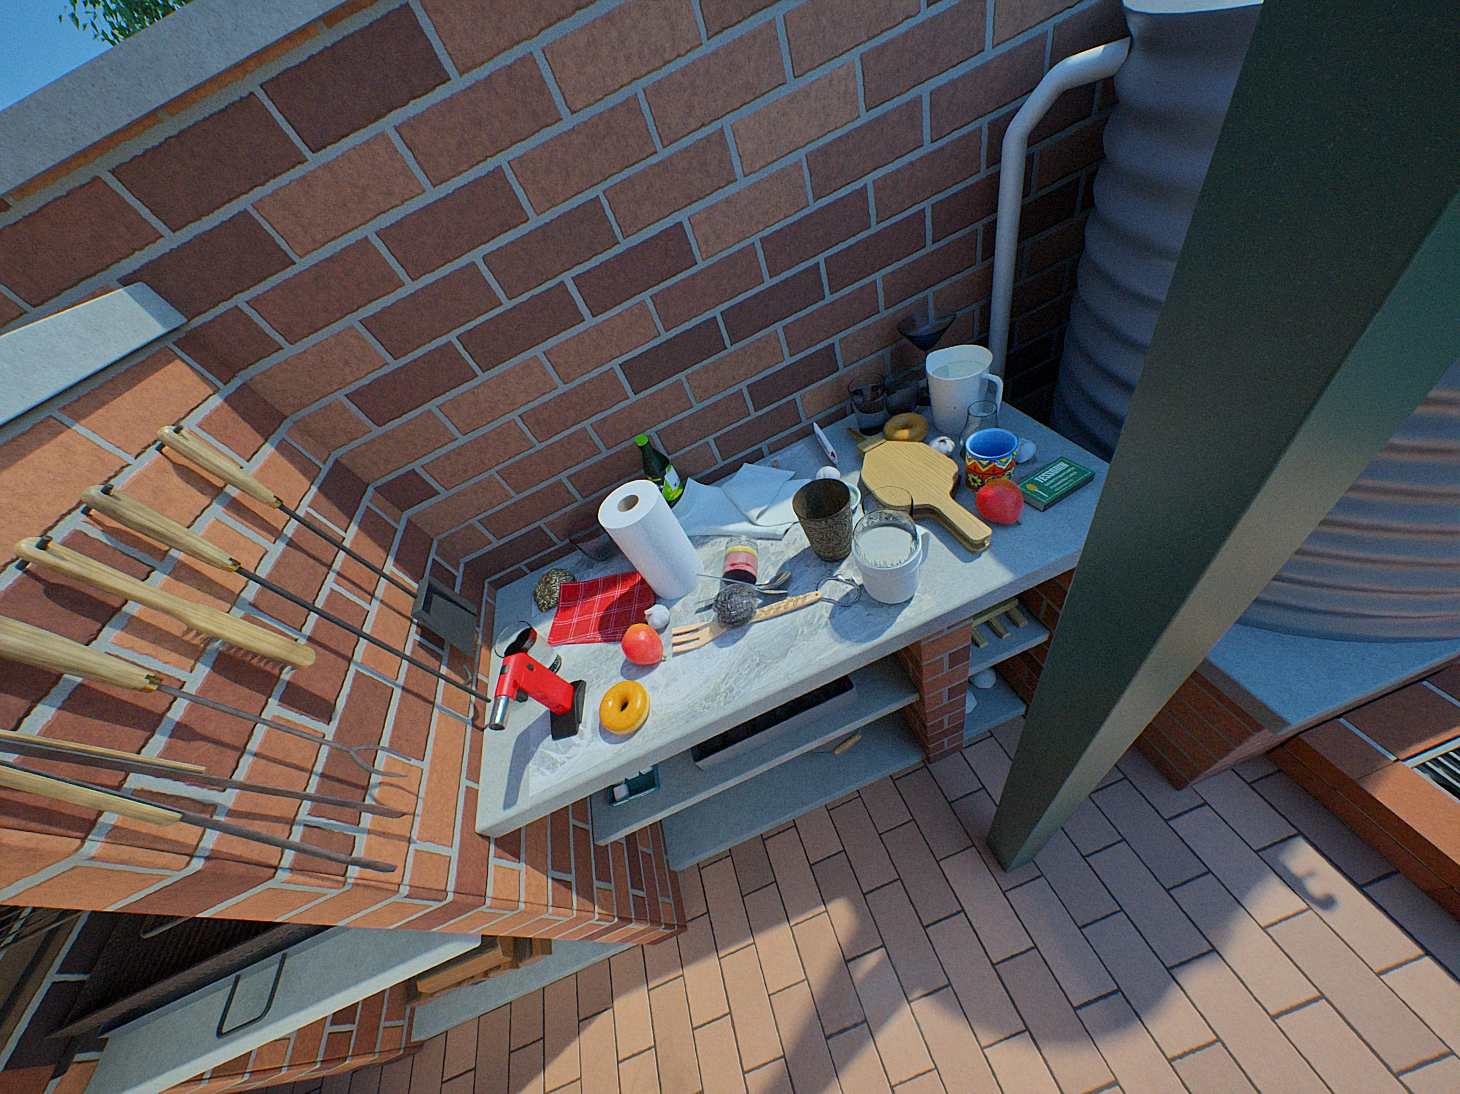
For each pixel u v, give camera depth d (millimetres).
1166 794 1202
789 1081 1110
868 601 827
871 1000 1148
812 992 1193
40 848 390
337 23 582
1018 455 884
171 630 539
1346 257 168
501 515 1094
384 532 937
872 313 1030
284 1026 831
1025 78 826
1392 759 1003
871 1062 1085
